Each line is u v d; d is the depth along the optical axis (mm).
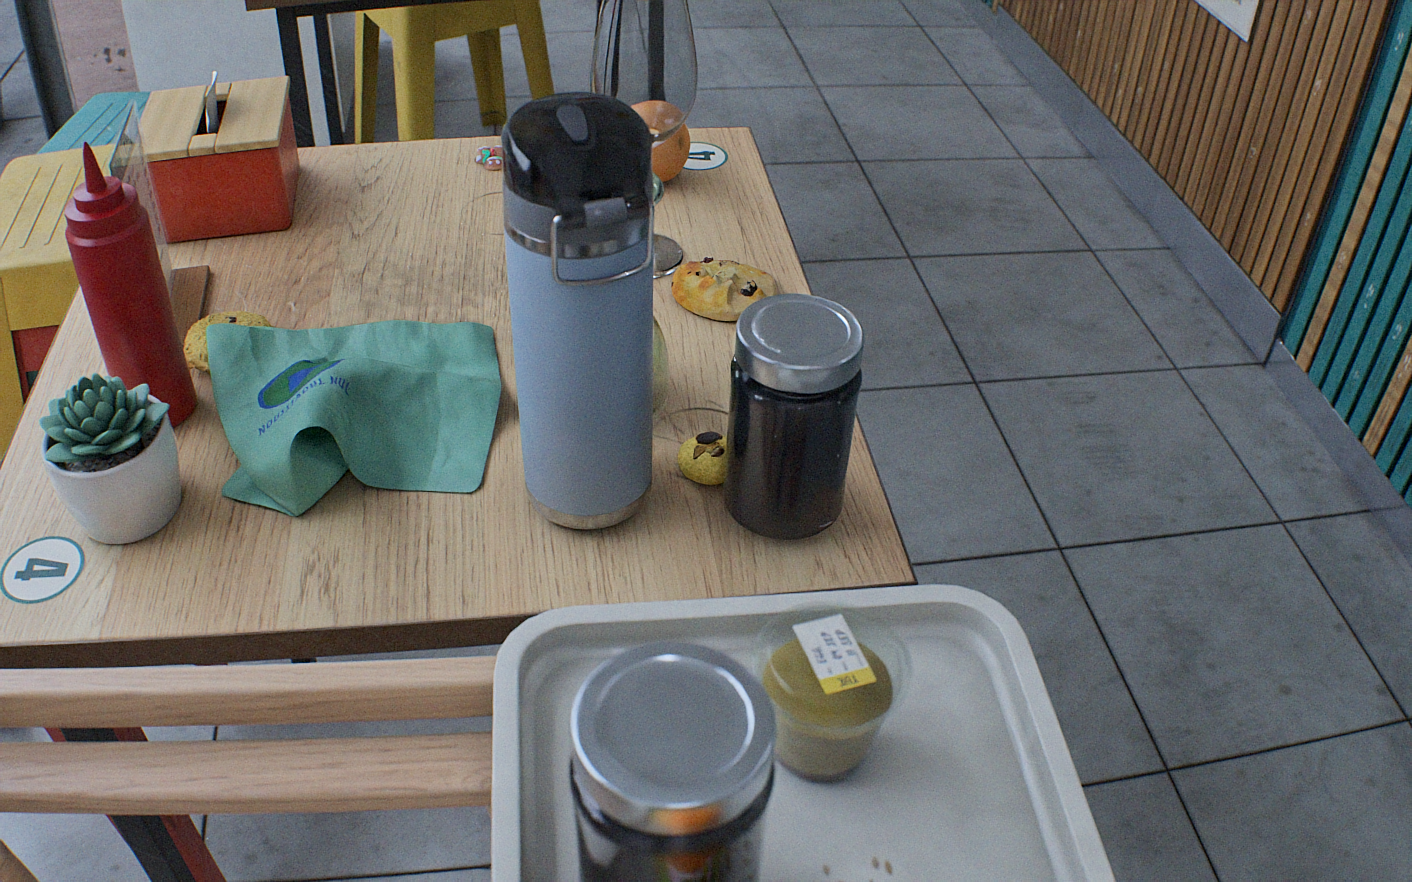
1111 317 2236
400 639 682
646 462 724
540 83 2333
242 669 568
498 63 2567
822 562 728
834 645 533
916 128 2796
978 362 2103
